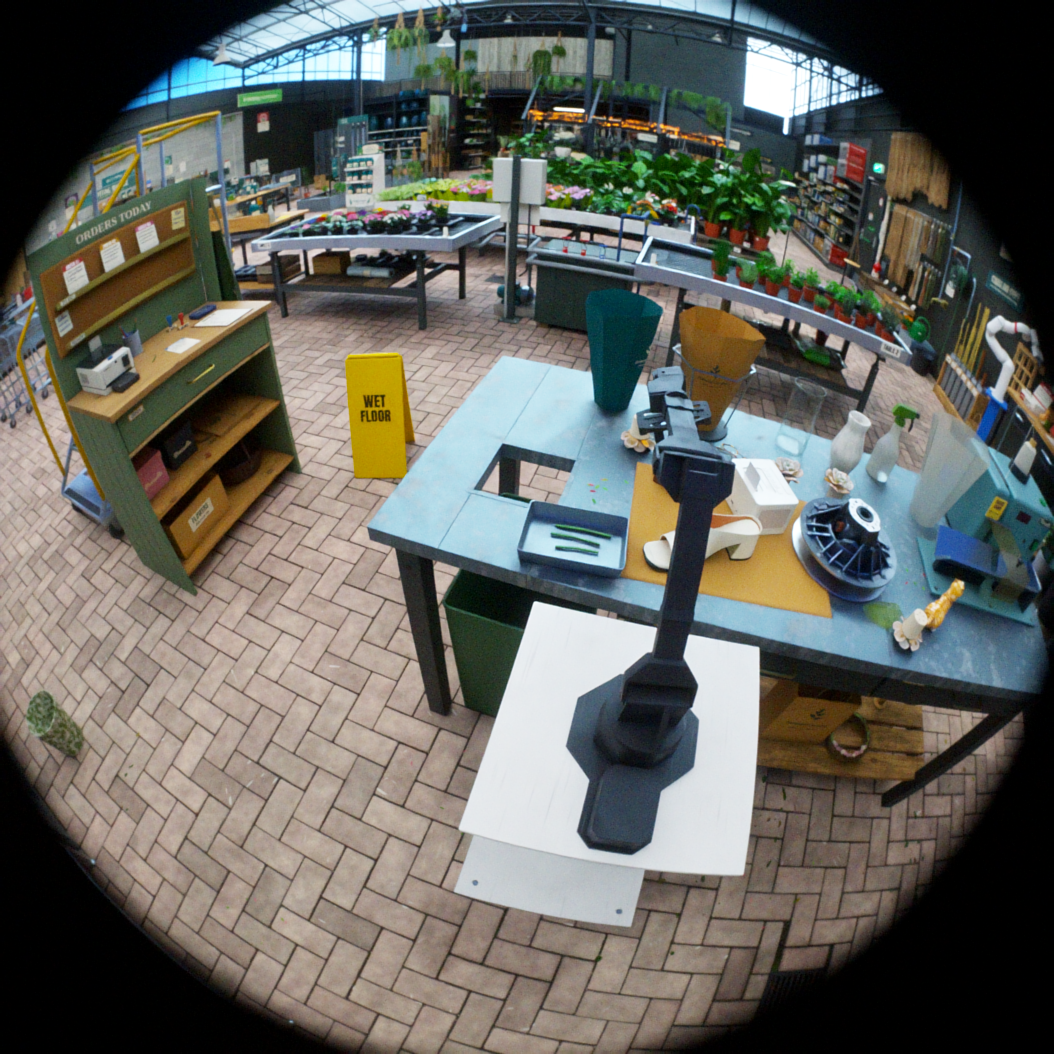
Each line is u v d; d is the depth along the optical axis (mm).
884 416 3382
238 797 1333
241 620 1864
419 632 1309
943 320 4008
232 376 2230
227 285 1948
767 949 966
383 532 1012
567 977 984
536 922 1130
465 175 12869
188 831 1194
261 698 1626
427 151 11500
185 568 1881
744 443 1289
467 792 1452
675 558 610
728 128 7138
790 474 1086
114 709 1460
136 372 1480
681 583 613
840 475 1099
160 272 1630
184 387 1606
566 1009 894
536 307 3794
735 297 2783
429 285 4659
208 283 1911
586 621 893
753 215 6064
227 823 1252
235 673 1685
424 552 1007
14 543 2011
